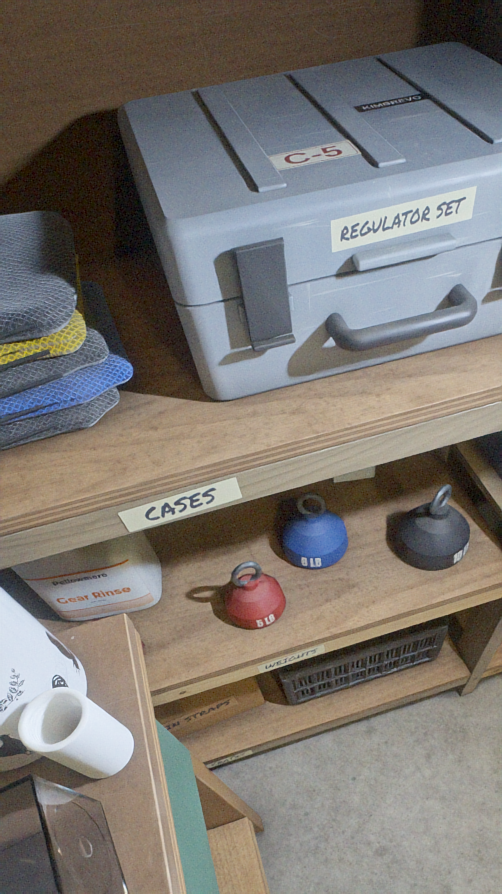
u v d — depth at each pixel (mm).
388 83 461
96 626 382
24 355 408
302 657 809
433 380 470
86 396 439
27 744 268
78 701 279
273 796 1189
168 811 338
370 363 479
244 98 465
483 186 378
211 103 456
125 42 488
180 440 450
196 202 361
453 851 1107
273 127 424
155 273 601
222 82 530
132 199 587
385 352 473
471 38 559
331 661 1002
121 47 489
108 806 315
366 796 1176
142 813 311
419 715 1265
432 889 1073
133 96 519
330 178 368
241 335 419
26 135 519
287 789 1195
